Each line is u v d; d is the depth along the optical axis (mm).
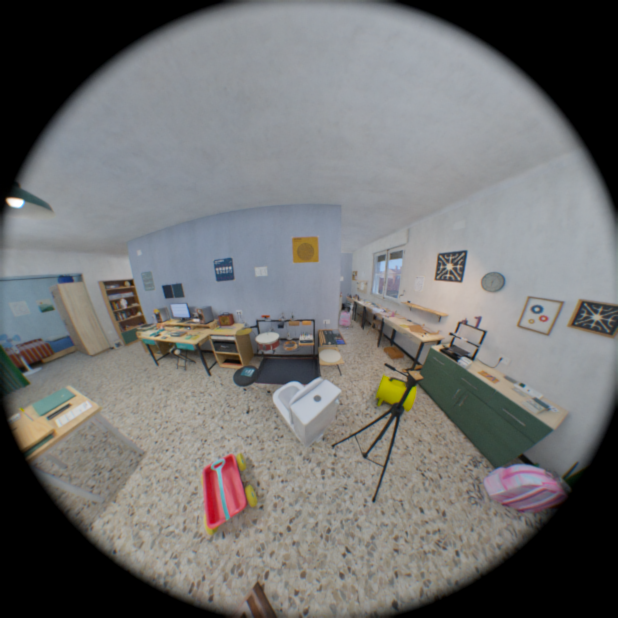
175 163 587
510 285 647
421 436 836
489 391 597
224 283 1924
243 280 1920
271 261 1847
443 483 445
